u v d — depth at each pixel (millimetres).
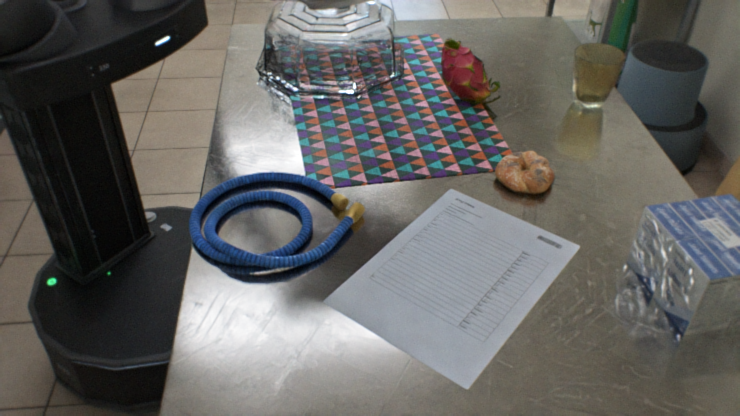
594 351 774
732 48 2499
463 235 930
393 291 845
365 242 917
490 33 1448
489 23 1488
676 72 2353
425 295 840
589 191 1012
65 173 1576
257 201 985
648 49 2488
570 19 3428
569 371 752
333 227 941
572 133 1138
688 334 796
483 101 1208
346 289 846
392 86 1257
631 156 1086
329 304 826
